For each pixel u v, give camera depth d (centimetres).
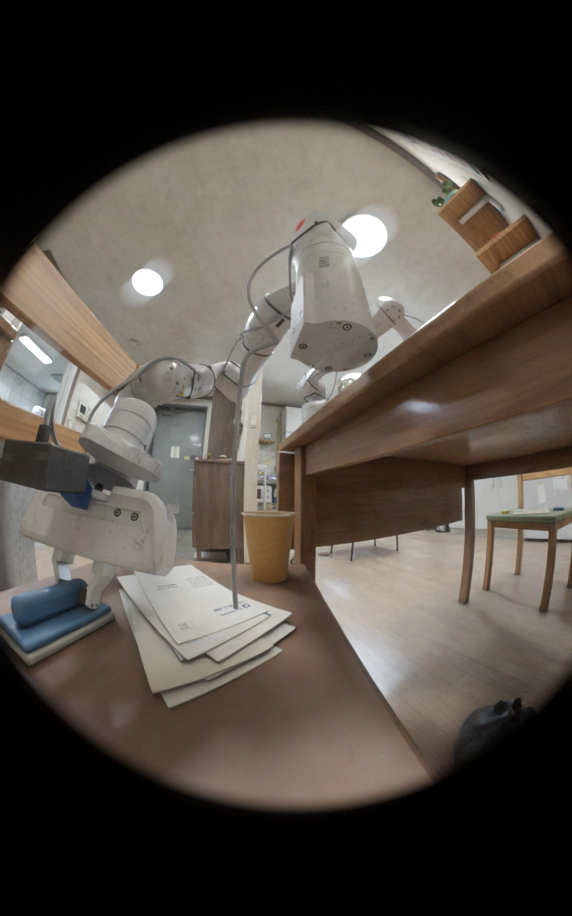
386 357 20.7
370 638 64.7
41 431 9.6
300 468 53.0
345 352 21.5
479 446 49.2
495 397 12.9
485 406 13.9
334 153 40.5
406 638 60.4
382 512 71.3
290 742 5.5
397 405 24.8
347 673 11.0
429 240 84.5
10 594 8.4
